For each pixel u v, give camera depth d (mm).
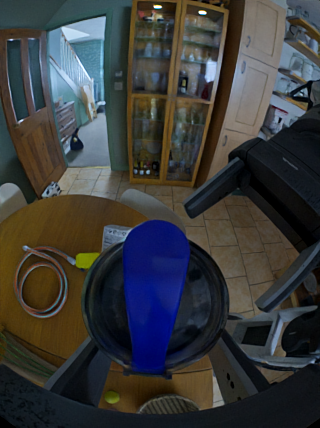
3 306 319
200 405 200
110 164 2112
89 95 3253
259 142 107
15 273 418
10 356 188
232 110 1181
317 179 78
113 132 1783
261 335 326
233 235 1568
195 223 1647
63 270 482
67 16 663
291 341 203
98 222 665
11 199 790
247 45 735
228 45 919
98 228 644
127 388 245
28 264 474
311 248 76
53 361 254
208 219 1699
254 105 1124
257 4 397
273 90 1041
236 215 1769
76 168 2162
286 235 112
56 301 397
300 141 97
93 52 3259
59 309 384
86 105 3292
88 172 2109
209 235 1552
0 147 970
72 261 505
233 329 414
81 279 485
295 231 97
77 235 607
